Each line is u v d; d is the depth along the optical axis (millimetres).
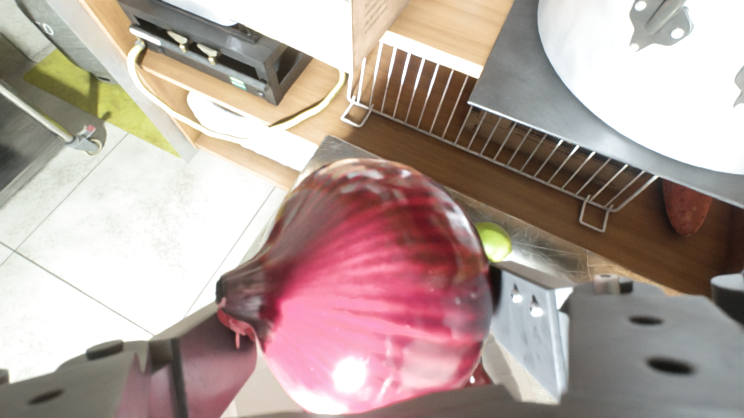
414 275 71
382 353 70
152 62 923
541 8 453
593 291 57
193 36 786
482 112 788
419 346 71
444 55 453
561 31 405
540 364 71
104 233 1239
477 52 451
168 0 774
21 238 1223
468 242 82
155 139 1396
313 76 920
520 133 790
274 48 767
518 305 79
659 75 329
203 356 72
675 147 369
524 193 801
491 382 398
